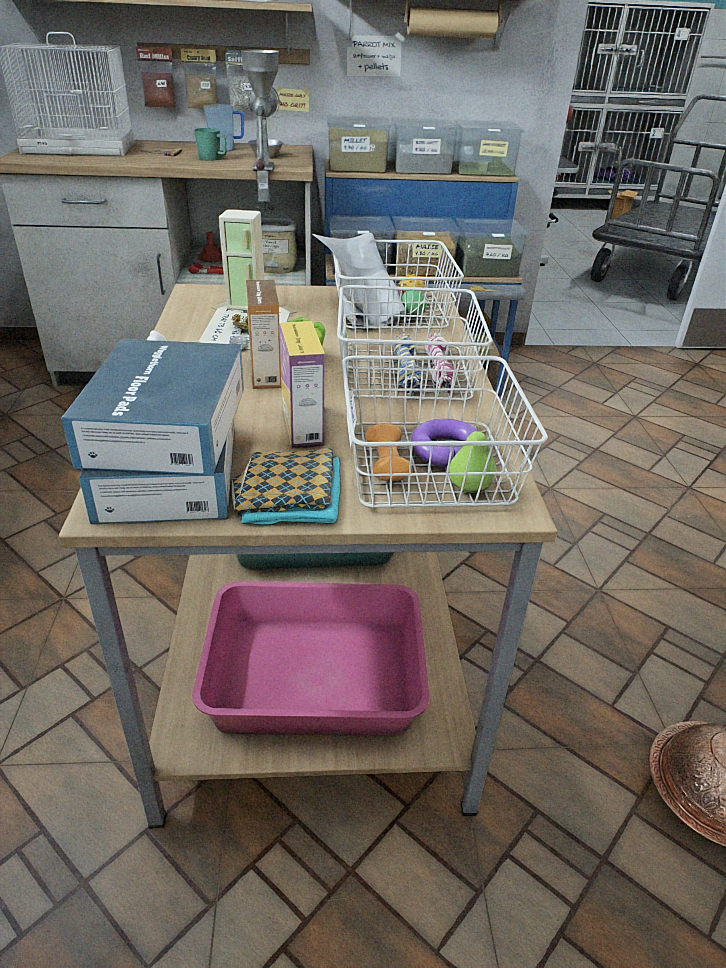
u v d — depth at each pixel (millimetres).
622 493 2432
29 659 1743
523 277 3248
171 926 1262
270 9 2344
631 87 5744
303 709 1447
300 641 1598
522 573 1056
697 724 1602
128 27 2596
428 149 2655
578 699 1706
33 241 2541
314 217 3034
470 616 1921
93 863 1346
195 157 2559
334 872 1350
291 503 986
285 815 1439
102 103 2734
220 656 1507
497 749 1584
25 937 1238
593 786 1518
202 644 1585
